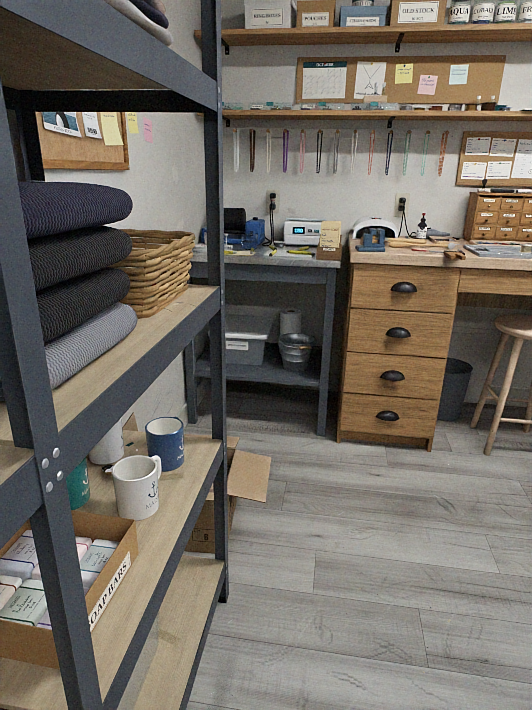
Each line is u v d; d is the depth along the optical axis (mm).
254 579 1477
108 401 555
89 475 1056
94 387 558
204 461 1116
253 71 2245
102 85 905
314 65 2189
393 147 2271
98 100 967
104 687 626
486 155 2215
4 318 394
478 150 2212
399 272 1889
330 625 1332
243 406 2562
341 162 2329
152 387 1906
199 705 1127
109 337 639
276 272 2042
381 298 1937
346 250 2476
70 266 533
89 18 457
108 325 649
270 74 2239
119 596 759
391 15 1936
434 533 1683
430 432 2118
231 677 1190
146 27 737
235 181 2436
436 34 1971
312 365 2392
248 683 1177
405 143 2223
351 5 2095
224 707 1123
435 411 2079
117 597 757
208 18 884
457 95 2147
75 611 509
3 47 631
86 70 769
